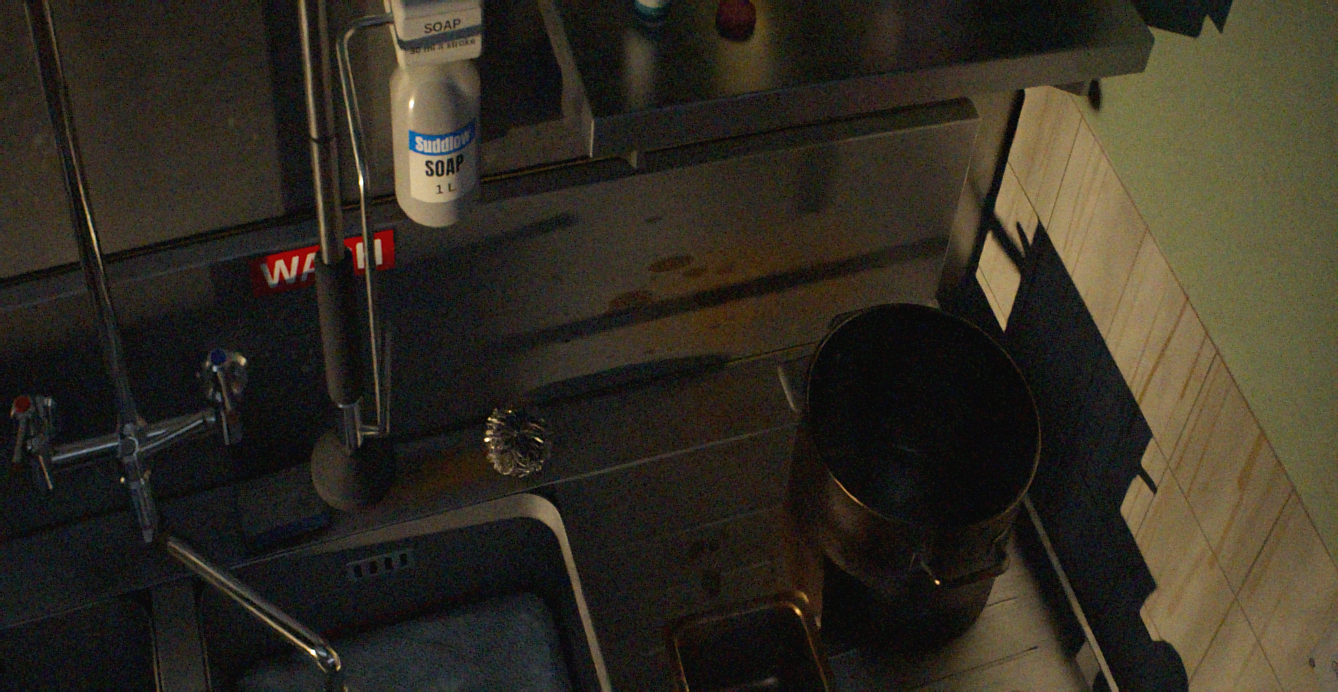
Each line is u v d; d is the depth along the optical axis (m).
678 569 1.673
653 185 1.585
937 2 1.295
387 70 1.370
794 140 1.638
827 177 1.685
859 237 1.777
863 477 1.785
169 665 1.489
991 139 1.803
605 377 1.764
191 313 1.435
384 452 1.253
